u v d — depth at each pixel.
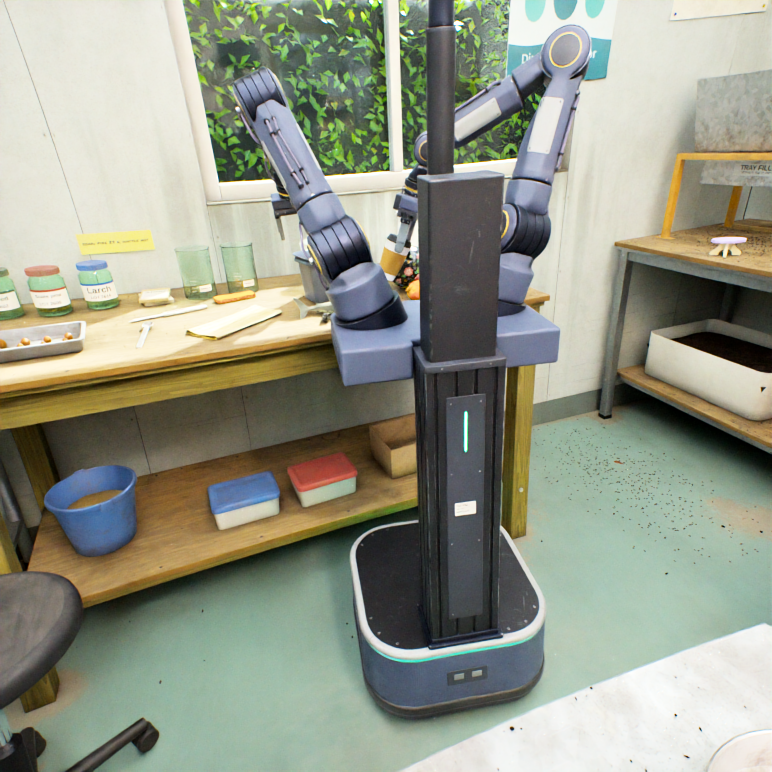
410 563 1.646
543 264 2.495
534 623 1.451
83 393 1.380
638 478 2.410
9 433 1.975
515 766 0.527
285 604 1.870
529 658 1.464
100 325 1.628
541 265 2.493
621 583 1.900
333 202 1.219
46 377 1.308
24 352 1.395
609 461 2.528
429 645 1.391
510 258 1.279
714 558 1.998
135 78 1.739
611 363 2.737
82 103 1.719
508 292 1.292
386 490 1.983
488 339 1.113
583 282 2.611
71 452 2.066
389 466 2.034
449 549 1.289
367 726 1.508
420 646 1.400
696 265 2.217
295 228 2.049
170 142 1.822
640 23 2.250
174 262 1.949
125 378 1.399
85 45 1.679
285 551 2.090
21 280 1.823
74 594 1.198
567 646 1.693
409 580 1.588
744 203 2.769
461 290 1.062
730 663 0.615
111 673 1.700
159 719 1.567
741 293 2.871
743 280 2.088
